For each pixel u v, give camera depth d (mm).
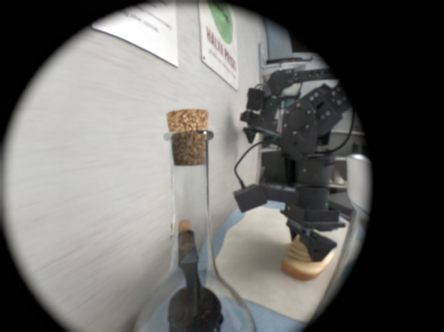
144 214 310
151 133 303
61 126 175
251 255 332
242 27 785
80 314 208
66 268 193
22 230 149
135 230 294
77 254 206
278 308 211
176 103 358
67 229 193
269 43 1788
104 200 236
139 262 311
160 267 371
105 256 244
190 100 406
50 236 175
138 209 296
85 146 203
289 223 286
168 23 295
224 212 757
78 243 206
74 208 199
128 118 256
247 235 404
